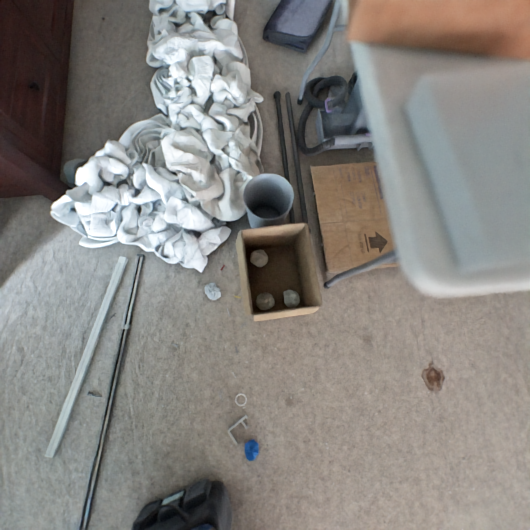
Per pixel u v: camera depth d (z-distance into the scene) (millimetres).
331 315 1062
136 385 987
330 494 912
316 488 916
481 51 437
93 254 1108
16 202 1160
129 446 937
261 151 1245
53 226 1136
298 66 1375
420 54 445
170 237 1036
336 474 927
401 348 1035
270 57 1387
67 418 941
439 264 355
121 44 1392
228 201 1018
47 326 1034
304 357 1021
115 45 1389
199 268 1057
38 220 1141
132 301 1047
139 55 1375
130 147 1151
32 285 1072
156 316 1050
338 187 1153
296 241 1057
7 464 918
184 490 875
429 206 376
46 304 1054
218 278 1092
